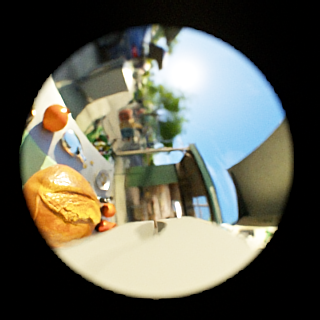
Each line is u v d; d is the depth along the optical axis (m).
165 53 0.549
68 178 0.076
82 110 0.621
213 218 1.054
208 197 1.351
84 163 0.205
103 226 0.180
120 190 2.017
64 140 0.100
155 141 6.412
